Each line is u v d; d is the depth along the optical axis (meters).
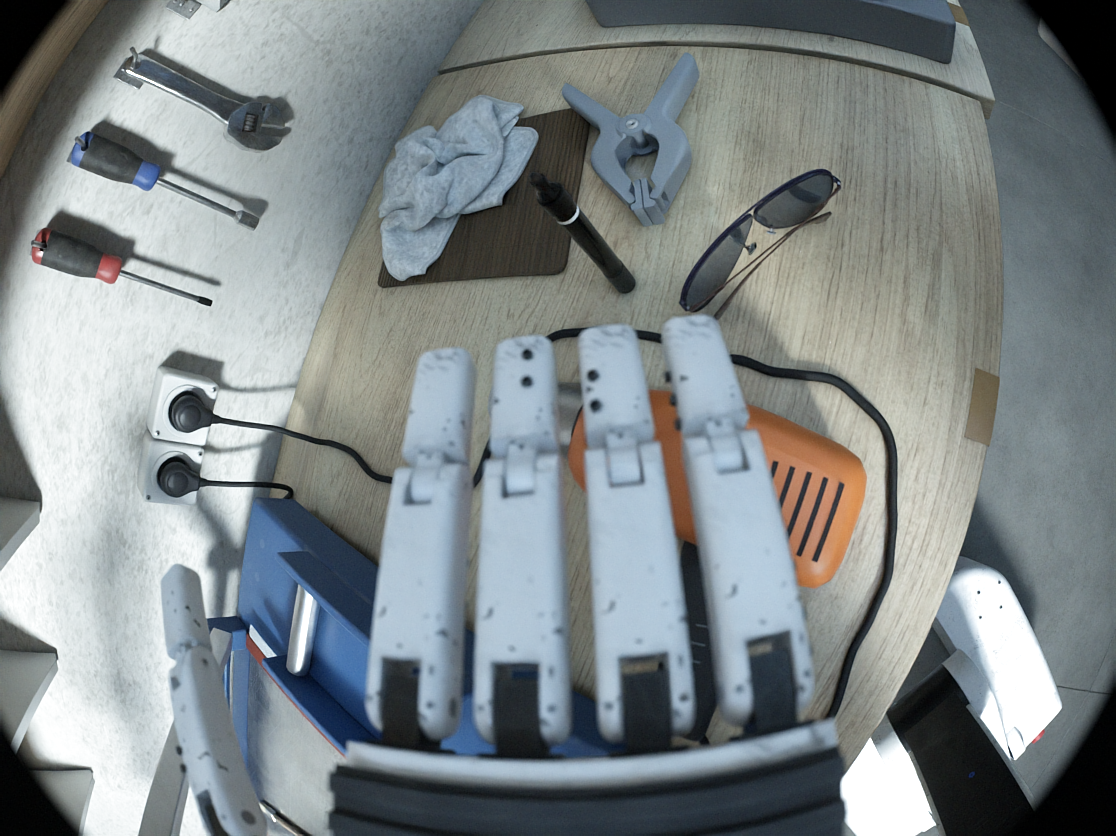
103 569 0.327
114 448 0.333
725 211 0.317
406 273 0.436
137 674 0.361
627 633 0.068
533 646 0.069
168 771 0.170
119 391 0.329
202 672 0.083
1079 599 0.535
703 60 0.343
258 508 0.413
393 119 0.512
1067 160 0.615
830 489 0.197
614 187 0.331
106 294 0.291
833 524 0.194
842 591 0.242
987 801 0.173
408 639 0.072
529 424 0.096
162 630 0.401
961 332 0.225
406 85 0.503
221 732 0.073
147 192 0.294
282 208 0.436
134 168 0.250
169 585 0.099
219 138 0.338
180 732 0.068
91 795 0.212
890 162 0.257
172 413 0.352
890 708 0.476
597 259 0.293
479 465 0.372
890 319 0.252
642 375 0.100
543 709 0.062
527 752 0.059
